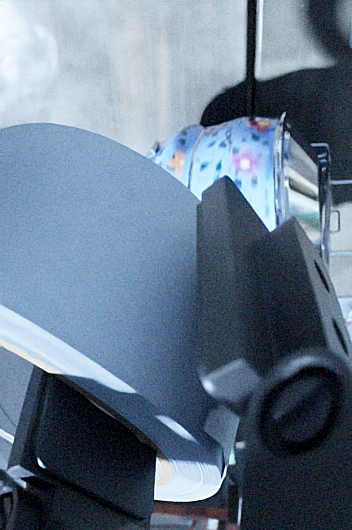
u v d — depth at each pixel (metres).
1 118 0.351
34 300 0.062
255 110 0.332
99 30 0.292
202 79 0.317
